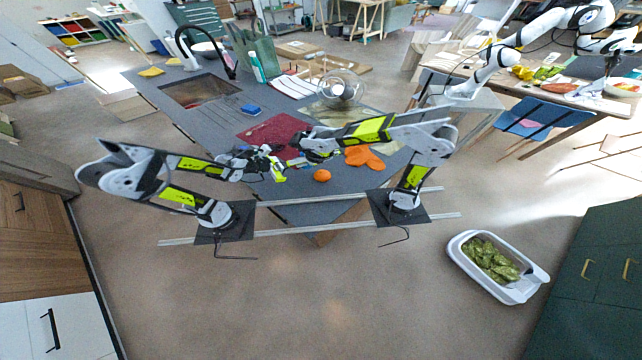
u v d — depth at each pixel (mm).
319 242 1019
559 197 1672
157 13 3291
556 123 1350
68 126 2417
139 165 301
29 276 982
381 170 806
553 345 928
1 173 1301
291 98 1186
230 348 1078
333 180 778
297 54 3412
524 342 1079
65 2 3980
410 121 325
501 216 1565
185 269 1342
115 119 2501
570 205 1621
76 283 1122
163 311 1191
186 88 1430
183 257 1393
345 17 4589
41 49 2831
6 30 2557
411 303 1201
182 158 364
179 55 1349
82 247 1432
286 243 1448
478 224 1524
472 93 1379
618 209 1299
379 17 4121
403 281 1278
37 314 884
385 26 4148
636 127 2262
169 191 368
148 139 2237
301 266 1345
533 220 1540
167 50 3865
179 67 1502
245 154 544
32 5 3781
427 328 1123
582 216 1556
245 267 1345
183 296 1240
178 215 1609
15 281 924
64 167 1846
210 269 1340
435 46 2543
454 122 1899
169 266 1356
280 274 1314
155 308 1201
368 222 642
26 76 2756
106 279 1308
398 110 2548
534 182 1777
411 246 1422
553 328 988
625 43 1113
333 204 708
